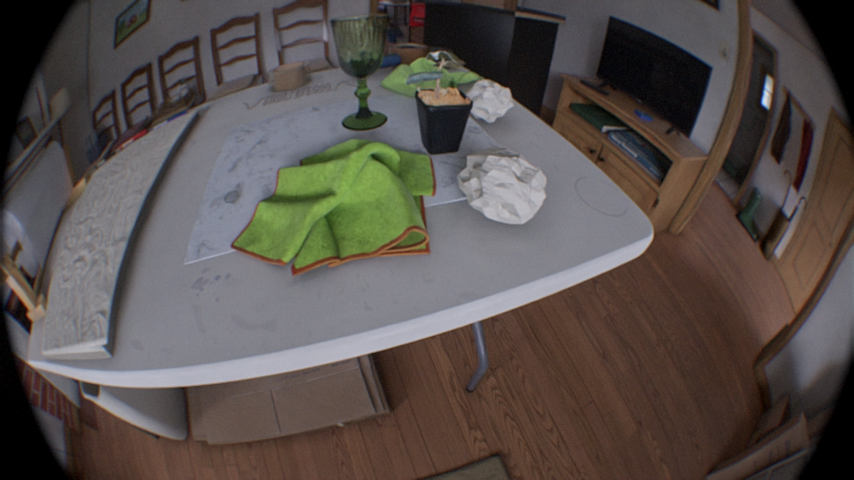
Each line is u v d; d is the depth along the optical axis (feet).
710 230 4.966
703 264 4.221
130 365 0.517
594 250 0.964
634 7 3.561
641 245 1.016
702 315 3.451
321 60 5.605
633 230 1.052
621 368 2.998
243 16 4.445
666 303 3.636
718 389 2.519
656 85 3.565
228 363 0.627
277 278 0.821
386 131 1.424
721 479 1.129
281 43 5.608
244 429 2.150
